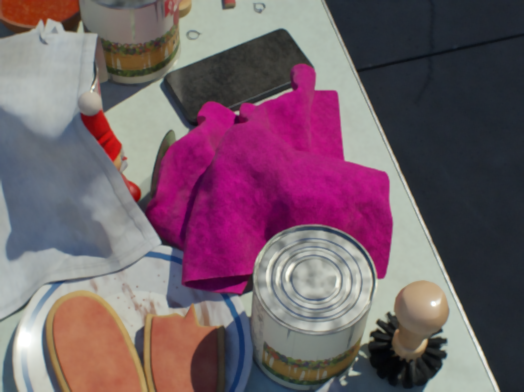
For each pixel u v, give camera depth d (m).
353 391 0.959
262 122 1.011
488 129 2.049
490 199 1.964
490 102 2.084
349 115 1.122
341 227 0.975
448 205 1.954
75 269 0.990
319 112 1.118
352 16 2.190
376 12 2.198
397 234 1.047
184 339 0.951
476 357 0.980
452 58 2.140
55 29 1.007
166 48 1.109
